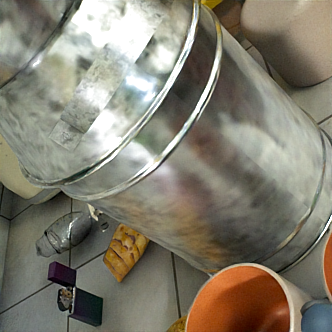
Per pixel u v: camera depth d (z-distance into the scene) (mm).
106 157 273
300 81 463
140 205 316
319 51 432
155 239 367
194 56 282
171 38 271
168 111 277
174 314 446
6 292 653
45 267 619
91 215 578
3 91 267
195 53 283
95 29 256
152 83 265
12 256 686
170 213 323
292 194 352
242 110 310
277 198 345
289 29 412
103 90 228
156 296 471
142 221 335
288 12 409
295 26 410
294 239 371
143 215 327
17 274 655
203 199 318
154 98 267
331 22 424
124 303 495
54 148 280
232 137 307
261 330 377
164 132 281
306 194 361
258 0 444
